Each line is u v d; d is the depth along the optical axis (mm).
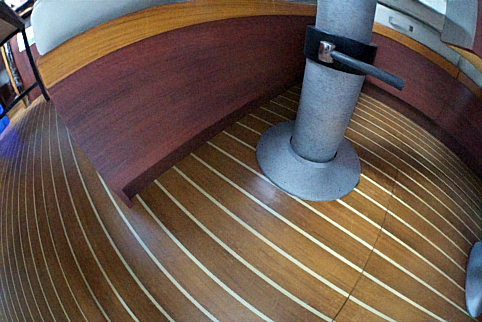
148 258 306
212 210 373
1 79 1082
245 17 302
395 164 442
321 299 256
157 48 227
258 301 263
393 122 577
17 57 628
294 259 307
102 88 198
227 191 401
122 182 309
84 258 288
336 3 171
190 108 348
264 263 305
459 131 402
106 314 222
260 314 248
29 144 568
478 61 60
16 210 332
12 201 352
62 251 287
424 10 249
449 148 496
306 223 351
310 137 365
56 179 422
